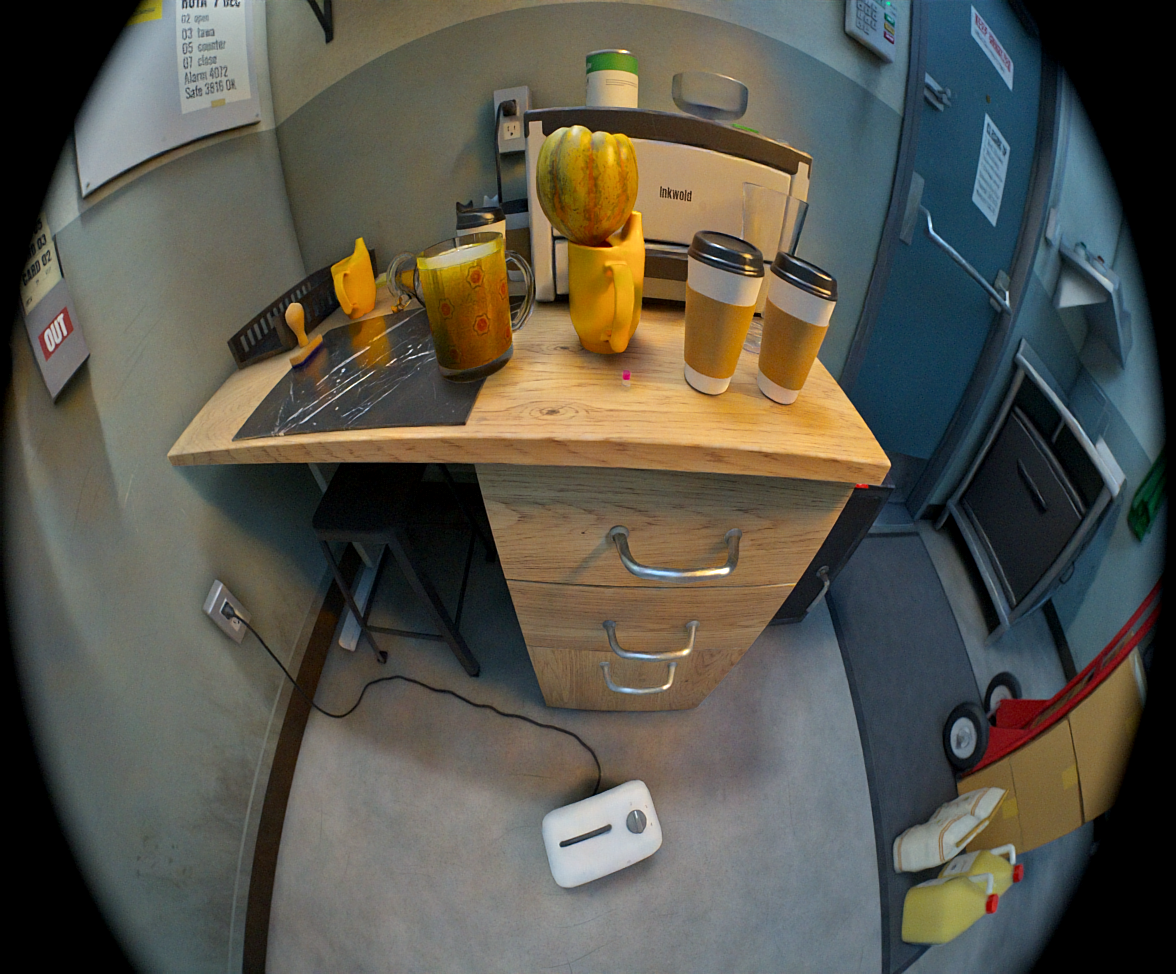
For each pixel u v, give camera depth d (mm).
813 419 253
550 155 191
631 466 246
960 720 454
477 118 479
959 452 823
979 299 491
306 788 550
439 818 590
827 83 330
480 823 596
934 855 248
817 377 306
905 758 534
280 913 295
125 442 174
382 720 721
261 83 254
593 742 728
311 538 778
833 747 634
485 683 816
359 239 396
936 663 674
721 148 258
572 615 436
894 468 1020
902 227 471
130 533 188
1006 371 527
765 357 254
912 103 251
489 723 751
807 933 351
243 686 458
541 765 693
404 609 937
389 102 423
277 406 290
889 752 565
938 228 445
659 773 674
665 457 238
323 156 461
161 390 254
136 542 203
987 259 396
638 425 240
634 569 295
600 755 708
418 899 456
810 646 831
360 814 553
